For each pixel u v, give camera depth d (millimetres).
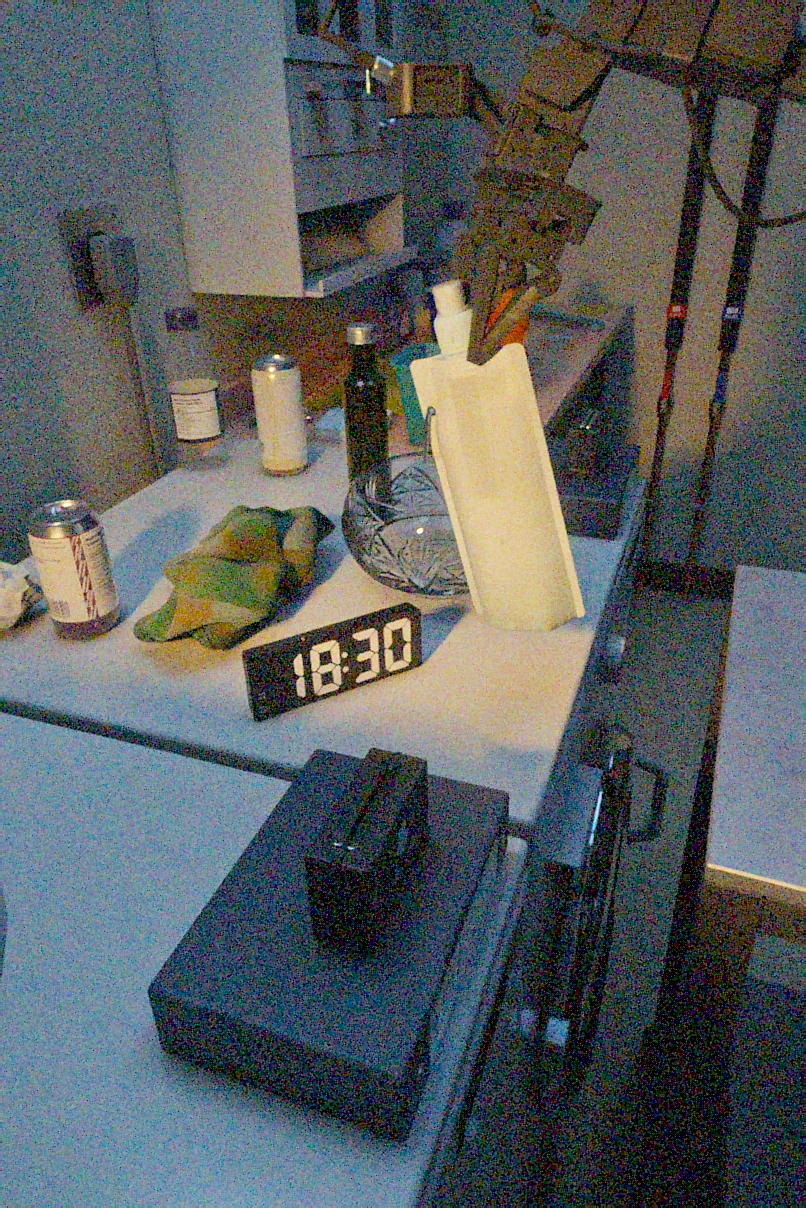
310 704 714
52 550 762
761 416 2400
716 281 2282
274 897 474
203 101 1202
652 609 2641
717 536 2606
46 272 1068
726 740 698
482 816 524
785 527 2521
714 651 2424
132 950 506
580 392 2547
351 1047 396
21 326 1043
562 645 784
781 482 2465
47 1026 466
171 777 639
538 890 647
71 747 674
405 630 732
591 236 2338
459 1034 454
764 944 1572
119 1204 390
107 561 801
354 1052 394
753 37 476
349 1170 398
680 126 2151
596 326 2021
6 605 806
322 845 426
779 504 2496
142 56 1176
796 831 609
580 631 804
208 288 1334
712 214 2214
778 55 477
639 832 1252
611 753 979
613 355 2463
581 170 2273
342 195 1361
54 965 499
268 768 659
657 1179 769
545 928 779
